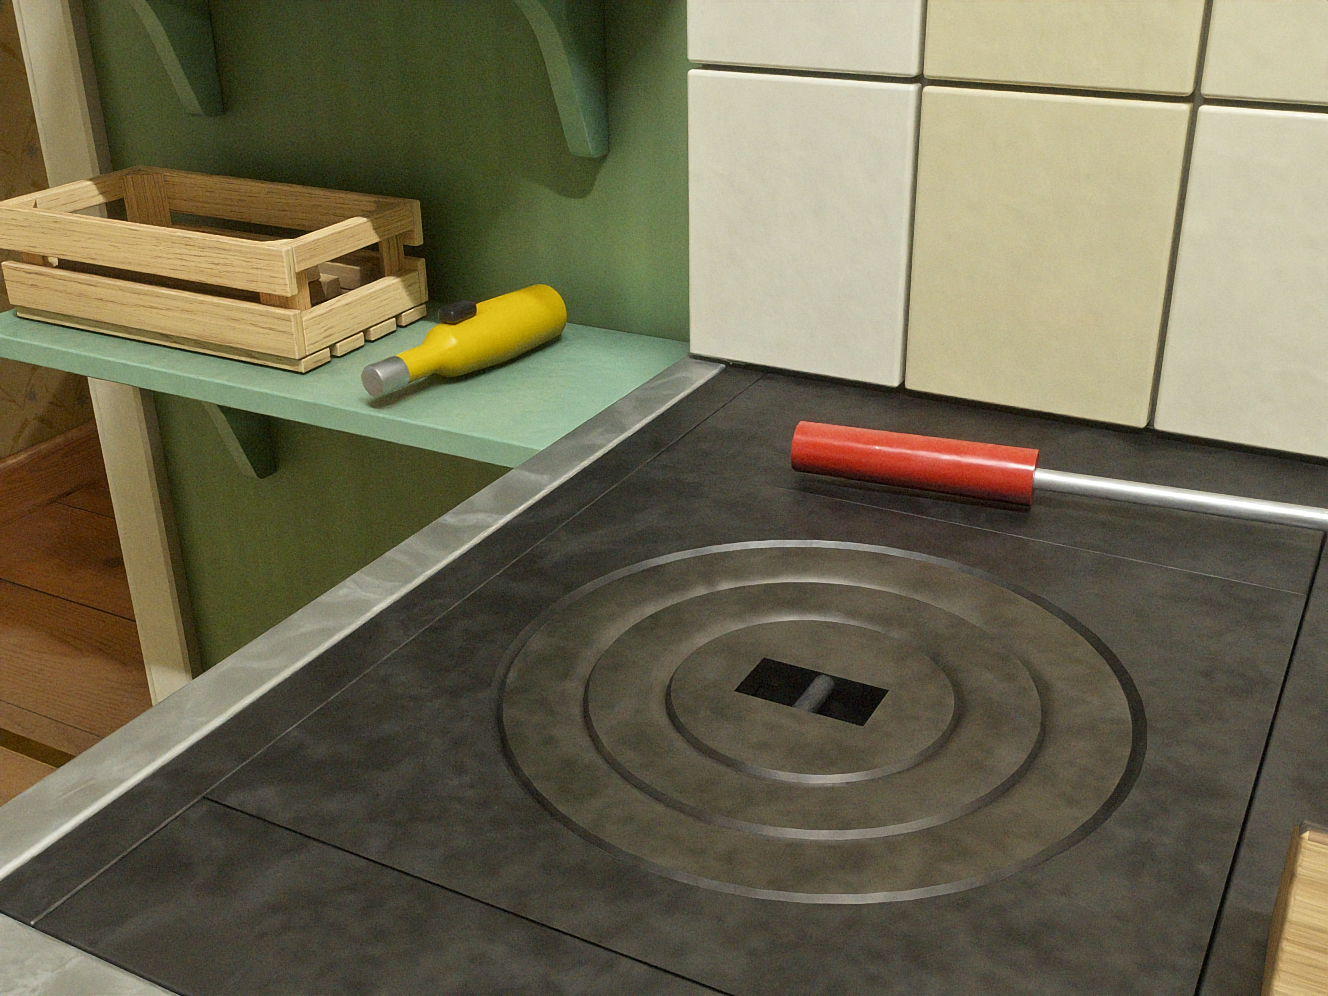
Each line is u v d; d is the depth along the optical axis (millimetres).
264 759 489
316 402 899
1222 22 635
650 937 409
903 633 562
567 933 411
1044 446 718
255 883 432
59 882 434
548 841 448
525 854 442
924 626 565
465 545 628
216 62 1091
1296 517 612
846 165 744
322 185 1091
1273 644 546
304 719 511
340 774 481
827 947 404
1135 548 618
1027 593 586
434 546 627
